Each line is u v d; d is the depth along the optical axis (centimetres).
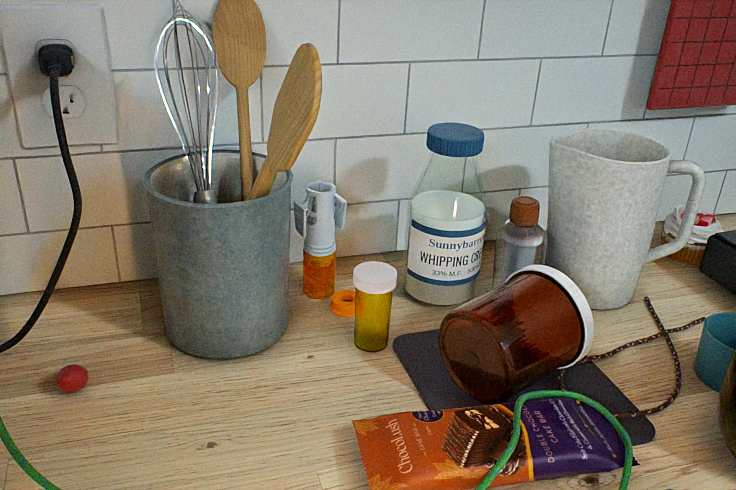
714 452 55.9
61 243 69.4
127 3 61.2
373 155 75.4
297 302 71.7
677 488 52.4
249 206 56.2
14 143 63.7
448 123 68.5
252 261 58.8
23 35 59.6
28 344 63.5
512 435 51.6
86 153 66.1
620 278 71.1
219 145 69.7
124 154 67.2
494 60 74.6
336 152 73.9
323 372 62.2
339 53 69.1
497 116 77.9
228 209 55.5
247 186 64.2
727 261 75.6
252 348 63.1
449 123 68.6
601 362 65.5
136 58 63.5
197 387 59.6
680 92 80.4
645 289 77.5
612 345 67.9
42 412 56.0
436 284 70.2
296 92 49.9
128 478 50.6
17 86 61.2
